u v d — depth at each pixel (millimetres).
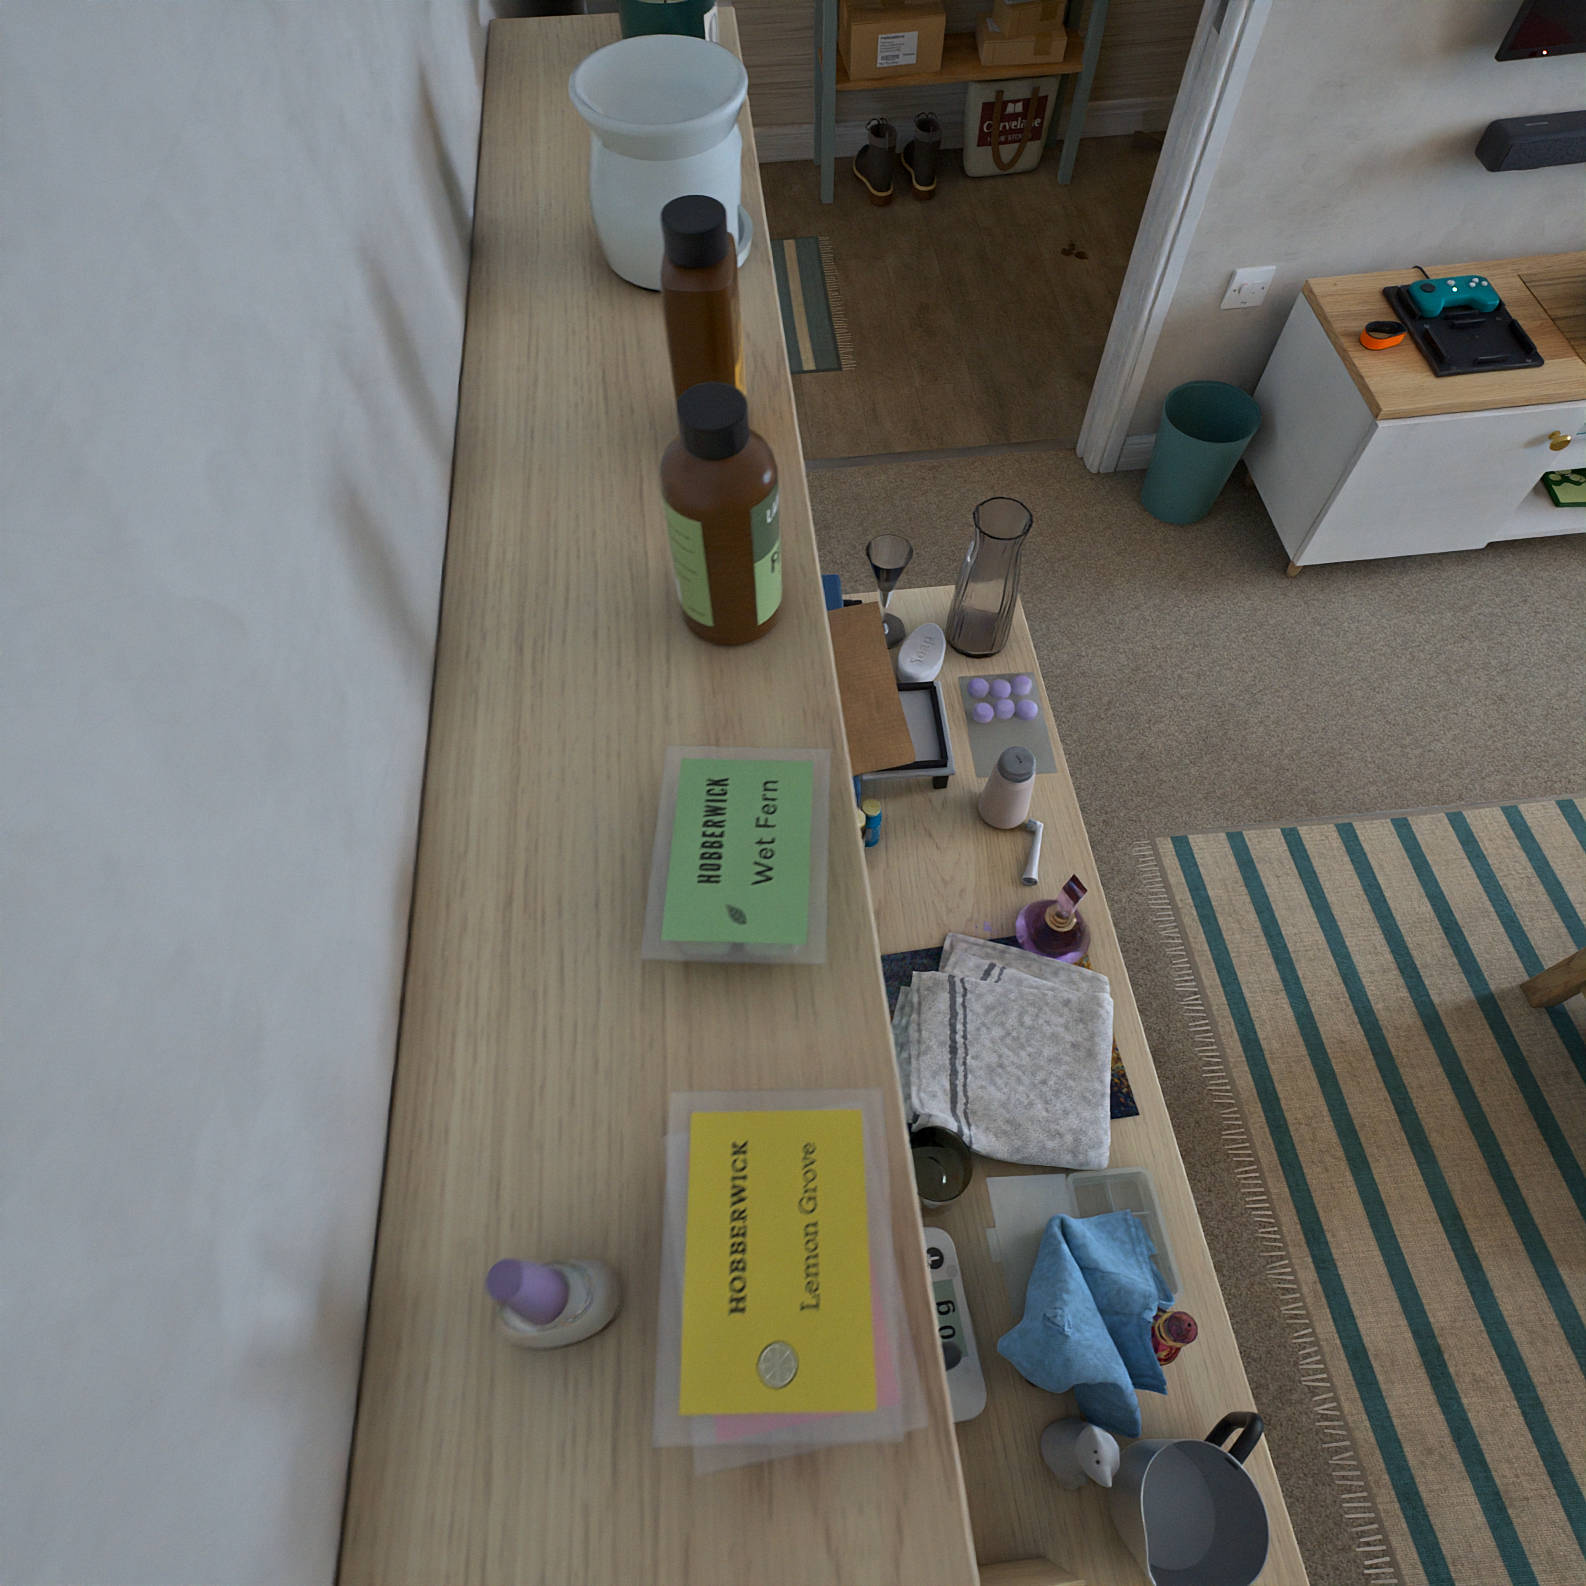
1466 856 2020
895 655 1308
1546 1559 1468
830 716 455
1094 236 3093
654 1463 315
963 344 2849
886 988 1077
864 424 2688
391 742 408
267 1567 268
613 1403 322
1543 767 2125
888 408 2719
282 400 339
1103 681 2251
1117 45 3167
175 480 269
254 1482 264
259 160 343
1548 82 1932
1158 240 2094
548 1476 313
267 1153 282
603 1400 323
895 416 2702
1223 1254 1663
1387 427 1964
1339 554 2260
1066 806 1191
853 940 400
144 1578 221
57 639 217
